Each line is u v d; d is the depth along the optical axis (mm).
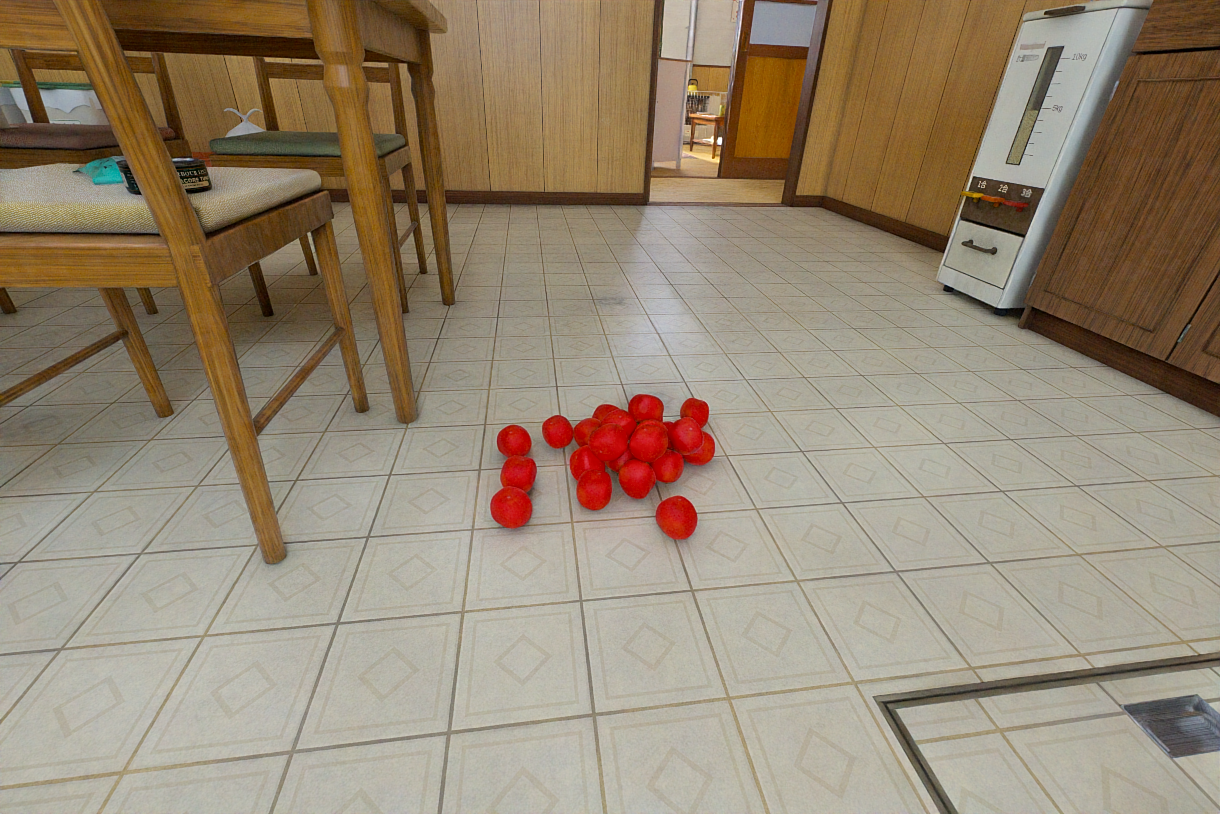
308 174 851
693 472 949
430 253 2178
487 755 531
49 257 555
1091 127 1456
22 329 1388
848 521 850
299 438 999
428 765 521
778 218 3113
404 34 1141
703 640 653
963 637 669
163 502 835
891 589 732
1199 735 592
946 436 1082
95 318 1468
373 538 783
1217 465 1024
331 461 941
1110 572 773
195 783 501
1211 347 1166
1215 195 1149
